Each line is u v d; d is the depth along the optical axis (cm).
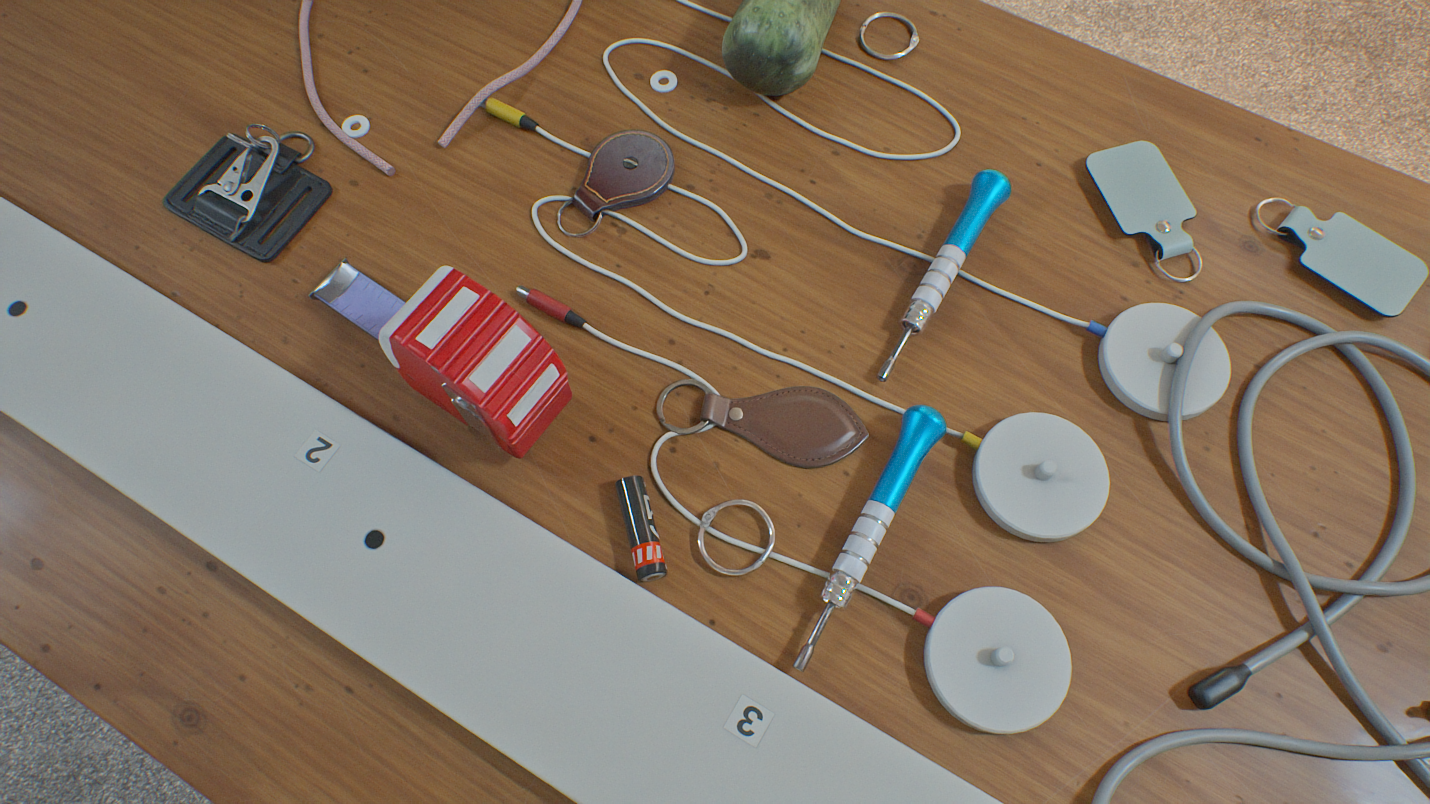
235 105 52.1
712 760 36.5
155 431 42.2
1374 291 45.8
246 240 48.0
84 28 54.5
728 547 41.7
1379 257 46.6
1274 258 47.5
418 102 52.0
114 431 42.2
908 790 36.0
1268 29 167.5
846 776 36.2
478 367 37.0
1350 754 37.3
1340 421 43.9
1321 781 37.6
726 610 40.6
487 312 37.5
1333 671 39.4
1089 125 51.0
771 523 41.6
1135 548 41.6
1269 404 44.3
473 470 43.3
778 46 47.6
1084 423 44.0
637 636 38.4
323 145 50.9
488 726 37.0
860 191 49.3
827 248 47.9
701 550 41.2
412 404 44.6
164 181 50.0
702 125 51.2
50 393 43.0
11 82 52.8
